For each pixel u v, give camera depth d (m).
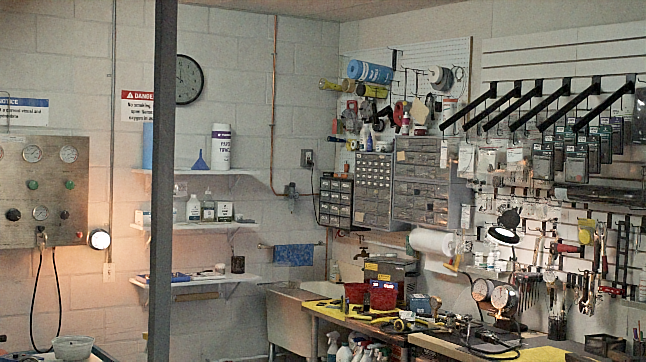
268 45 5.336
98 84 4.765
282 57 5.396
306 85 5.506
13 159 4.424
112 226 4.859
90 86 4.741
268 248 5.333
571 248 3.879
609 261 3.774
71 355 2.812
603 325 3.826
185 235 5.109
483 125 3.940
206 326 5.222
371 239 5.282
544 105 3.896
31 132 4.583
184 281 4.851
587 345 3.746
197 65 5.039
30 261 4.624
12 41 4.504
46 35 4.595
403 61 5.010
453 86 4.638
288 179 5.476
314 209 5.493
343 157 5.543
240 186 5.289
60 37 4.635
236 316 5.331
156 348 1.951
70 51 4.669
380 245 5.236
